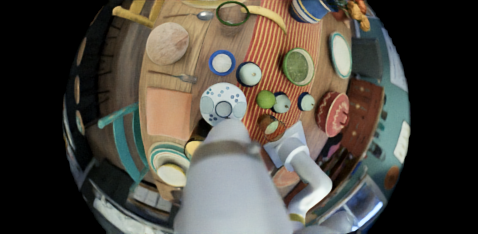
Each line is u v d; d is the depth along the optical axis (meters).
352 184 0.950
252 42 0.288
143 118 0.323
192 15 0.223
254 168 0.071
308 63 0.293
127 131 1.027
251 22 0.261
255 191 0.052
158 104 0.302
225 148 0.083
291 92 0.371
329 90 0.398
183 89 0.316
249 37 0.283
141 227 0.674
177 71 0.291
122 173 1.149
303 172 0.300
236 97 0.258
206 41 0.270
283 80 0.351
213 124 0.280
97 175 0.561
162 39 0.157
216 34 0.266
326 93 0.387
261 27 0.269
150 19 0.206
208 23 0.246
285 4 0.228
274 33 0.281
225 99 0.251
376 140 0.701
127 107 0.285
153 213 0.968
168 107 0.323
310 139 0.490
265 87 0.351
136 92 0.890
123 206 0.606
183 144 0.389
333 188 1.297
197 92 0.327
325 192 0.200
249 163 0.074
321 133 0.493
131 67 0.763
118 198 0.654
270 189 0.059
